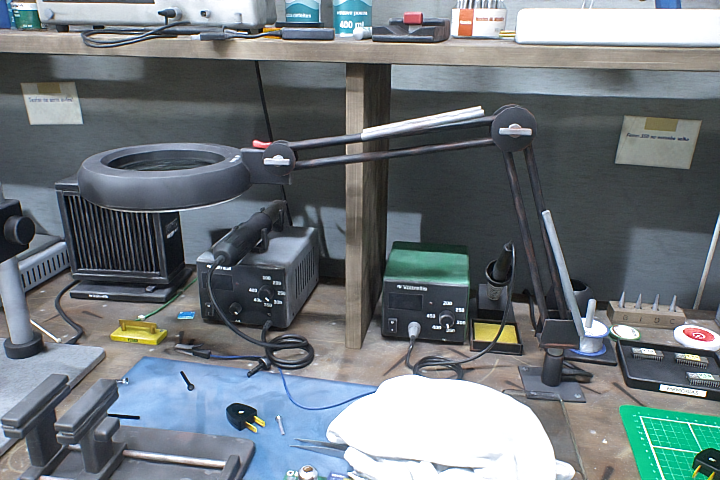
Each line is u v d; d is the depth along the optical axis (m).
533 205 0.976
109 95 1.046
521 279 1.026
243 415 0.640
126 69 1.023
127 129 1.063
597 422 0.662
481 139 0.626
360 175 0.712
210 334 0.833
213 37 0.649
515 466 0.522
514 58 0.615
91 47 0.696
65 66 1.042
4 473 0.578
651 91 0.883
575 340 0.689
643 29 0.595
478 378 0.739
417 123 0.612
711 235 0.941
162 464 0.570
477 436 0.539
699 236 0.945
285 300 0.817
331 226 1.057
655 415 0.671
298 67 0.967
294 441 0.622
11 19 0.880
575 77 0.895
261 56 0.663
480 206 0.993
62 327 0.847
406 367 0.760
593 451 0.617
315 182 1.033
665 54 0.588
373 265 0.854
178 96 1.023
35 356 0.751
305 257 0.890
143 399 0.687
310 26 0.720
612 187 0.943
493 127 0.611
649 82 0.879
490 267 0.821
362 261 0.756
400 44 0.631
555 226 0.982
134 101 1.042
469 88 0.929
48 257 0.973
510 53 0.614
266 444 0.617
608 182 0.941
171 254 0.922
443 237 1.025
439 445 0.555
